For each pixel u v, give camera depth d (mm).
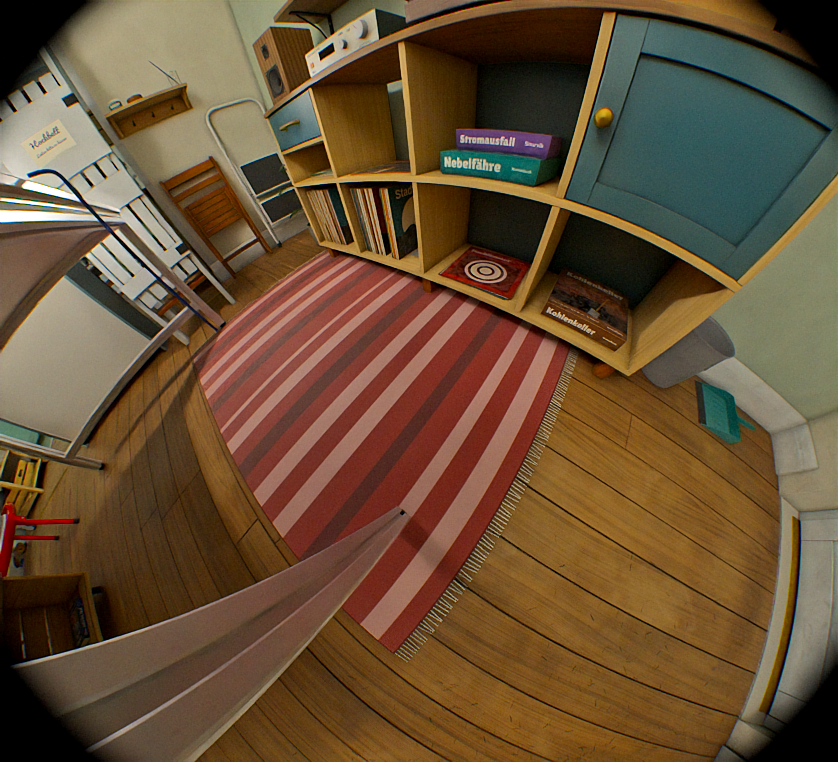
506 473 515
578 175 282
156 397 760
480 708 219
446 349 741
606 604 310
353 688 256
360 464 556
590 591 336
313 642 317
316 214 966
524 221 696
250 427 634
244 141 851
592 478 482
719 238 178
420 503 495
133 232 417
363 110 513
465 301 870
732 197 128
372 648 316
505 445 553
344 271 1091
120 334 680
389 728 196
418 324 816
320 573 124
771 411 364
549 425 572
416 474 533
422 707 230
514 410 604
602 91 149
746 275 170
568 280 649
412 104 327
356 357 754
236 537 451
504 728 180
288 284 1097
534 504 471
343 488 524
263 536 458
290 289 1062
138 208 480
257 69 543
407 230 818
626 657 220
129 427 674
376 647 318
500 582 385
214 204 951
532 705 205
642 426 532
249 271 1322
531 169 349
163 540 417
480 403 625
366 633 336
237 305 1075
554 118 367
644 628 248
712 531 317
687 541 330
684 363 464
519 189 375
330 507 498
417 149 430
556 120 368
